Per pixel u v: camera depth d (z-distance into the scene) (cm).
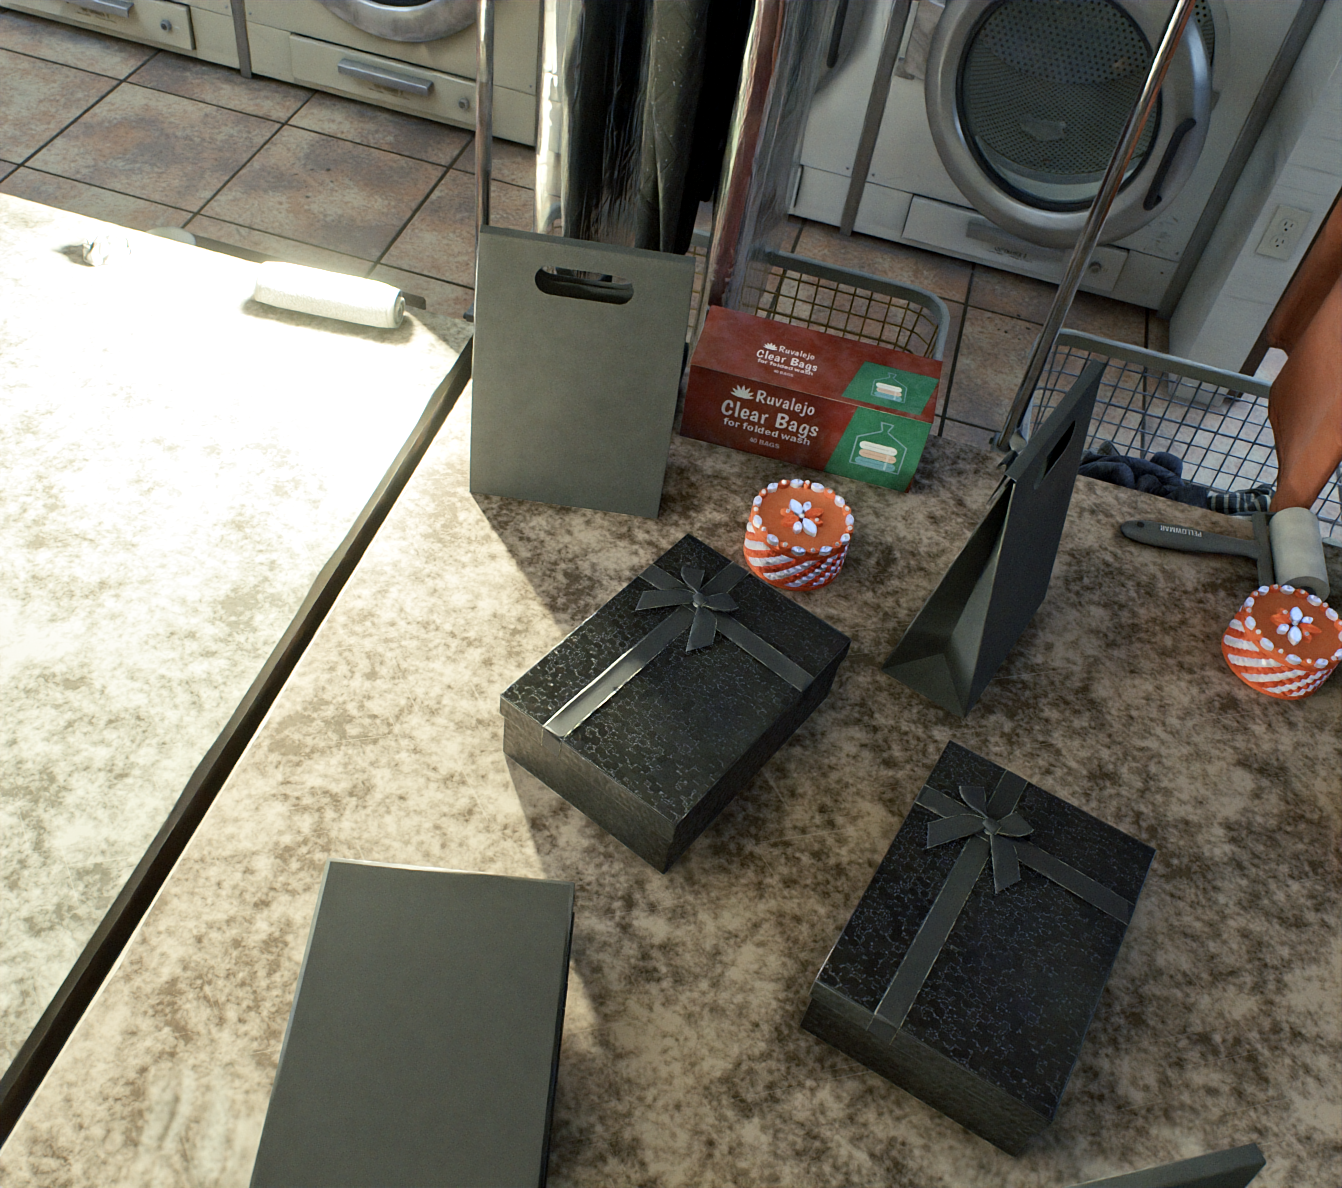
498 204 323.5
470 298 297.4
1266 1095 99.0
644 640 110.0
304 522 124.2
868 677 121.0
